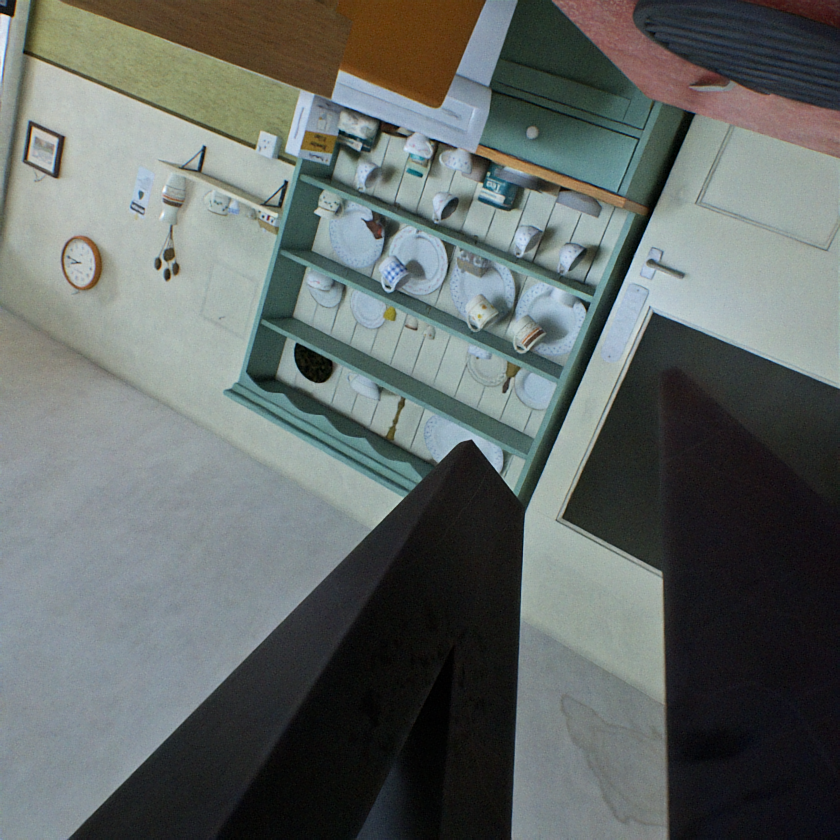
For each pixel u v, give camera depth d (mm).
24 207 3819
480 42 1539
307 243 3030
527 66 2177
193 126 3273
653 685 2758
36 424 3058
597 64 2093
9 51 3554
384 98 1490
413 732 63
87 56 3476
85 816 1647
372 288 2799
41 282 3851
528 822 2045
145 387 3645
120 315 3643
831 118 643
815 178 2158
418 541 63
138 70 3358
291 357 3198
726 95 711
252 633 2360
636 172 2103
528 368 2536
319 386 3158
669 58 641
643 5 437
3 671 1918
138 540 2593
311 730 51
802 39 390
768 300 2249
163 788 51
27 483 2676
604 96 2091
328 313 3082
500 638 69
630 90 2066
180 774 51
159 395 3613
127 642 2150
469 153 2406
